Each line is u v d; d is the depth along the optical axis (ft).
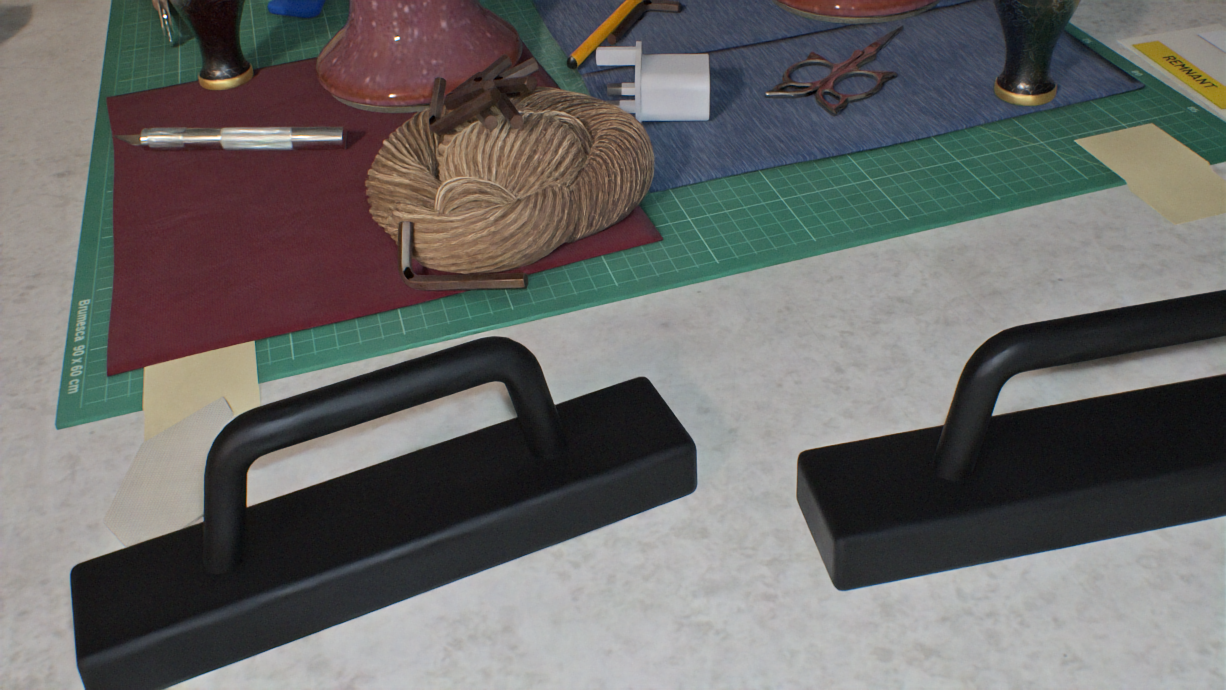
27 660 1.405
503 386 1.754
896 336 1.791
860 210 2.057
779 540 1.482
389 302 1.915
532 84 1.956
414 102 2.420
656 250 1.997
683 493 1.538
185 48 2.803
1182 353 1.718
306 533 1.428
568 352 1.809
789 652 1.347
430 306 1.909
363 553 1.397
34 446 1.712
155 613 1.344
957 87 2.384
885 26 2.638
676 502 1.545
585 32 2.709
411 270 1.936
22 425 1.751
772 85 2.441
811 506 1.451
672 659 1.350
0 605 1.476
